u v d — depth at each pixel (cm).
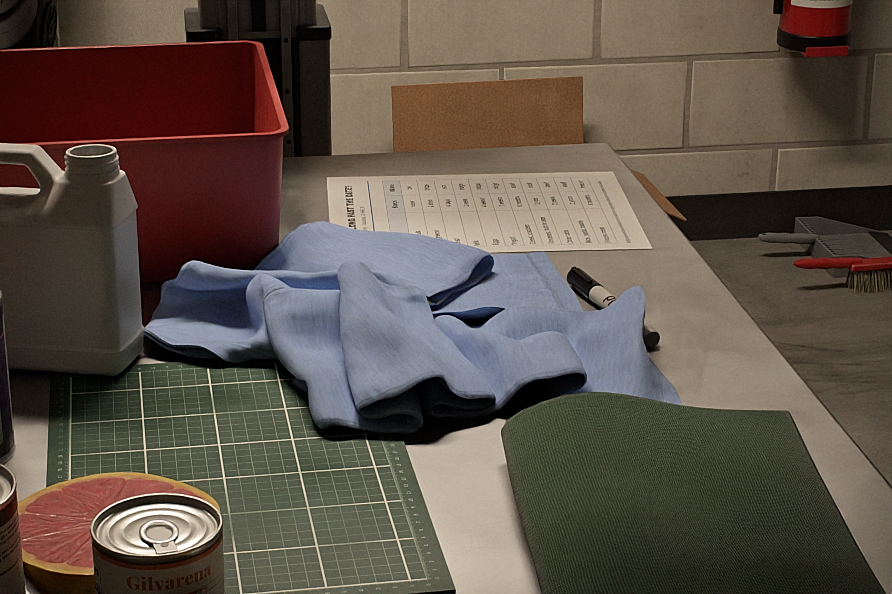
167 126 182.1
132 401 136.3
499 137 390.9
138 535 98.5
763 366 143.2
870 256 408.2
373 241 162.2
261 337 142.3
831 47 388.3
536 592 112.5
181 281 149.6
